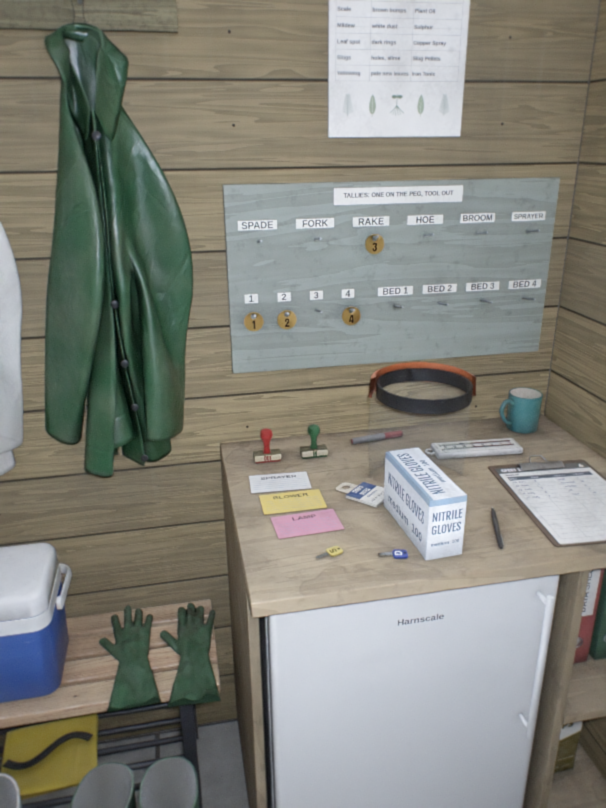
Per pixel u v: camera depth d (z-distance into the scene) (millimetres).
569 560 1151
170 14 1247
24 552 1500
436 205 1491
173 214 1335
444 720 1302
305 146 1405
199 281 1464
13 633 1372
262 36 1314
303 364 1566
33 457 1533
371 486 1384
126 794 1404
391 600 1165
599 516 1272
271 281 1479
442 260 1541
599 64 1437
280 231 1443
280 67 1341
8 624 1362
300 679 1189
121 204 1263
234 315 1490
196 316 1490
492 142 1482
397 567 1134
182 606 1733
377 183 1447
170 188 1316
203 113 1343
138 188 1312
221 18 1289
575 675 1431
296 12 1311
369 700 1242
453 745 1334
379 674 1223
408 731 1293
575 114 1497
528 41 1419
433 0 1348
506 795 1425
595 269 1509
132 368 1388
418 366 1419
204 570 1739
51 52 1148
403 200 1472
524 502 1325
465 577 1117
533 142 1501
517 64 1432
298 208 1432
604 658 1477
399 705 1262
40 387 1478
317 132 1400
